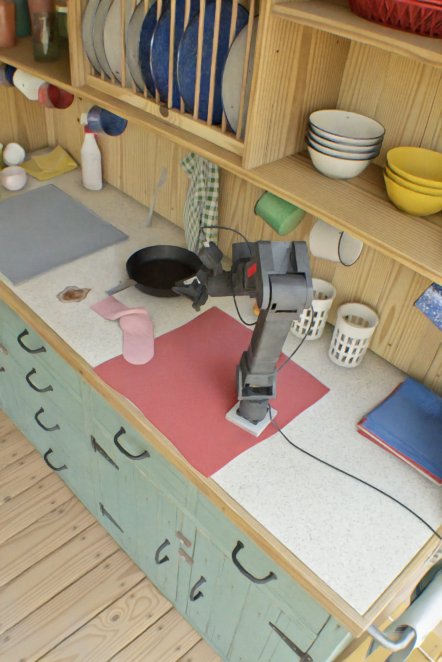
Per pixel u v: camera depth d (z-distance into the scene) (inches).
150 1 45.90
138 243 66.85
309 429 48.13
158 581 69.52
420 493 44.10
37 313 56.60
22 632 68.59
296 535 40.87
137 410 48.41
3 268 61.15
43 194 73.49
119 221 70.21
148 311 57.89
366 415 48.49
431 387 52.21
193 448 45.87
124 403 48.84
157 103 49.11
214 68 42.43
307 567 39.16
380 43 30.44
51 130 82.31
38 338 60.87
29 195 73.12
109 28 48.13
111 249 65.59
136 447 53.96
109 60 49.63
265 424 47.41
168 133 47.20
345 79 43.92
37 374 67.13
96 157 72.20
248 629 54.50
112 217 70.81
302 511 42.34
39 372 66.17
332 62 41.95
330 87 43.64
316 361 54.23
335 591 37.94
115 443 53.02
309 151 42.02
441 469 44.89
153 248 63.75
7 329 68.25
